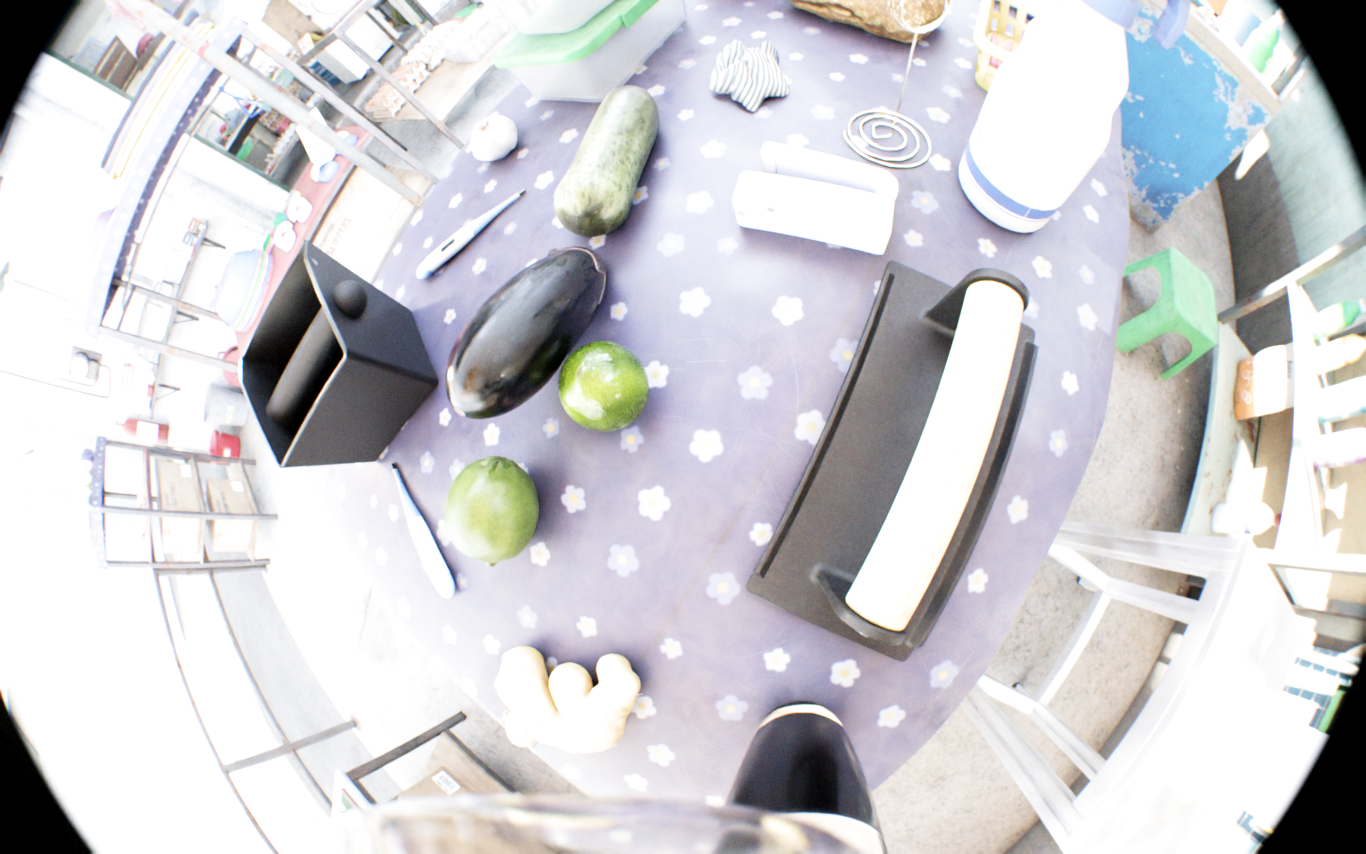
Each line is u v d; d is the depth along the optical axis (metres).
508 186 0.332
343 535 0.330
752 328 0.249
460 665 0.270
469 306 0.317
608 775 0.225
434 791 0.812
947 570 0.188
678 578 0.237
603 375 0.210
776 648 0.215
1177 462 0.602
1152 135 0.425
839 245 0.242
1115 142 0.178
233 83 1.433
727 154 0.274
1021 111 0.127
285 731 1.476
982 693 0.489
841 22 0.265
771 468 0.234
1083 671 0.615
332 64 1.546
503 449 0.284
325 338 0.230
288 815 1.368
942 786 0.674
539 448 0.276
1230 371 0.434
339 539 1.373
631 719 0.229
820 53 0.270
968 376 0.142
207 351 1.582
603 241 0.289
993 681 0.612
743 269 0.257
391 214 1.342
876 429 0.212
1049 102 0.109
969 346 0.145
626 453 0.258
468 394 0.190
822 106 0.261
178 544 0.999
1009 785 0.599
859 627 0.137
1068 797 0.173
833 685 0.202
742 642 0.221
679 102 0.297
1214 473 0.441
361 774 0.615
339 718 1.288
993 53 0.176
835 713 0.197
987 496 0.184
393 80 0.920
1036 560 0.178
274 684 1.530
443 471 0.298
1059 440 0.184
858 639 0.195
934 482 0.140
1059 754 0.567
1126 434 0.690
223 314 0.899
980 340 0.142
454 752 0.928
